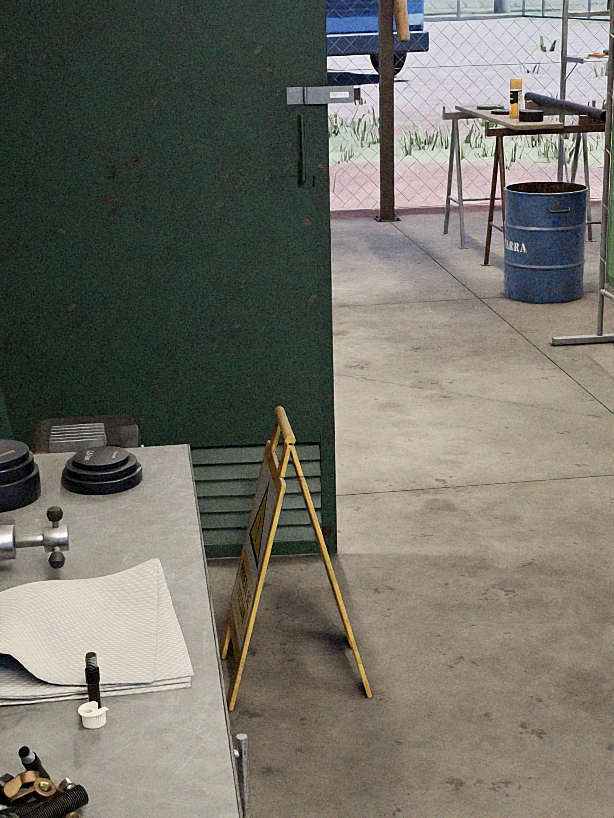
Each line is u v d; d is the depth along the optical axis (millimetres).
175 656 1195
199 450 3388
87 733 1088
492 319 5902
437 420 4553
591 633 3037
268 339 3289
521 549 3497
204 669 1185
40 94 3081
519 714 2709
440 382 4987
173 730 1089
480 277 6754
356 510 3789
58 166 3134
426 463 4146
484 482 3975
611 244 5248
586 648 2969
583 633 3038
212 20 3049
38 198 3155
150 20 3042
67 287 3224
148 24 3045
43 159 3128
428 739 2628
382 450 4273
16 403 3309
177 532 1488
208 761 1043
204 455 3386
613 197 5196
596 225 8102
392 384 4979
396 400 4785
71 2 3022
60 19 3032
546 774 2501
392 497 3878
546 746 2593
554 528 3626
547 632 3047
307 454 3394
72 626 1221
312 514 2639
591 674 2857
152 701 1134
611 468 4060
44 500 1593
